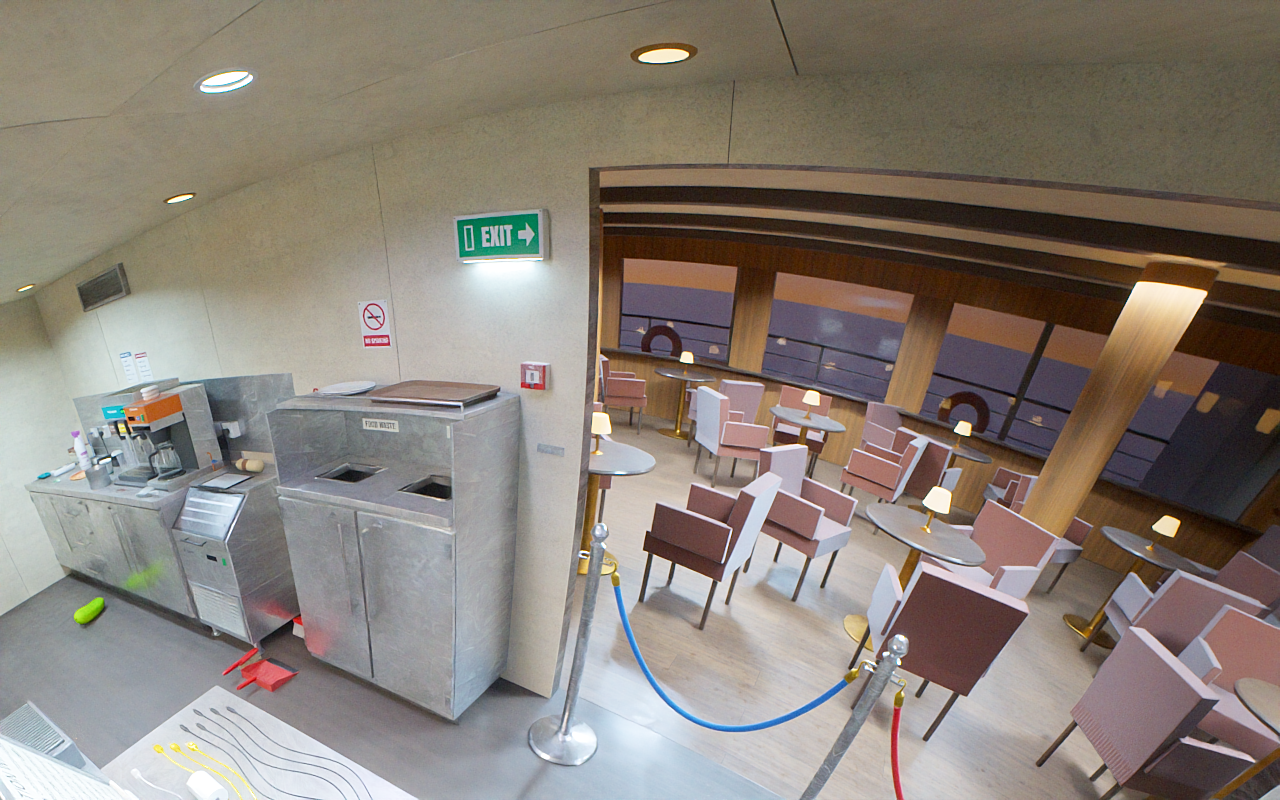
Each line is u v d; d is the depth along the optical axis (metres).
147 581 3.438
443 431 1.995
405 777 2.359
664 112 0.738
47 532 4.235
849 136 0.525
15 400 3.547
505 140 1.038
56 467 4.067
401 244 1.523
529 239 1.215
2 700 3.421
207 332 2.457
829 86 0.481
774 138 0.629
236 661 3.156
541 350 1.499
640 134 0.815
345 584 2.366
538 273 1.309
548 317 1.398
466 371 1.748
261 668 3.059
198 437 2.750
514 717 2.476
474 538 1.892
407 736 2.517
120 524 3.102
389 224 1.487
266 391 2.498
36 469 3.963
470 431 1.588
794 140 0.604
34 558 4.349
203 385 2.596
